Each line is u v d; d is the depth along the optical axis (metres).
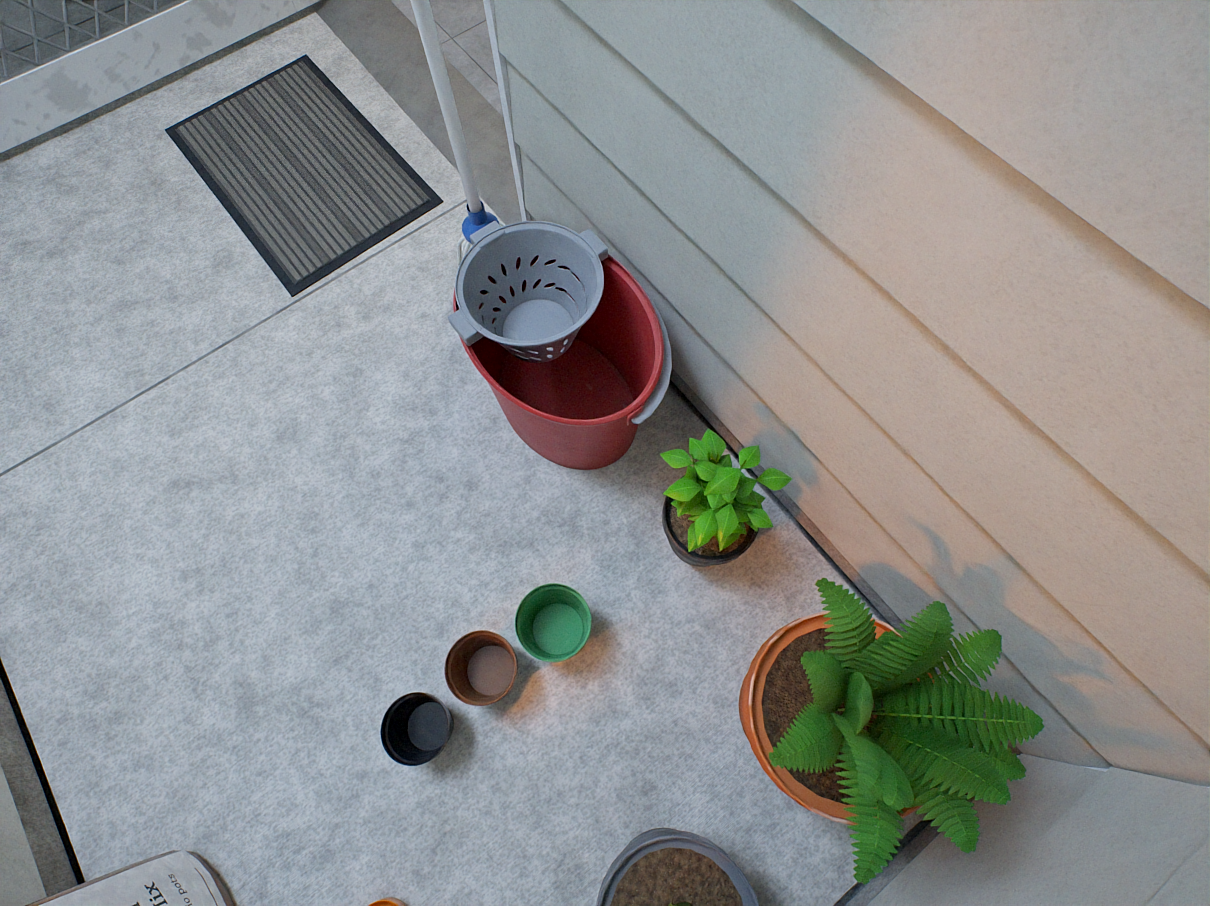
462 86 1.468
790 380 0.835
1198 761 0.634
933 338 0.590
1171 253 0.386
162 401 1.207
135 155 1.430
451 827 0.940
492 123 1.424
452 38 1.532
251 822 0.951
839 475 0.865
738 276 0.784
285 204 1.359
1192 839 0.595
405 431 1.169
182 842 0.945
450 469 1.140
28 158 1.434
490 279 1.038
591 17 0.718
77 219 1.369
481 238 0.957
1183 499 0.474
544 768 0.964
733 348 0.906
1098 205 0.402
